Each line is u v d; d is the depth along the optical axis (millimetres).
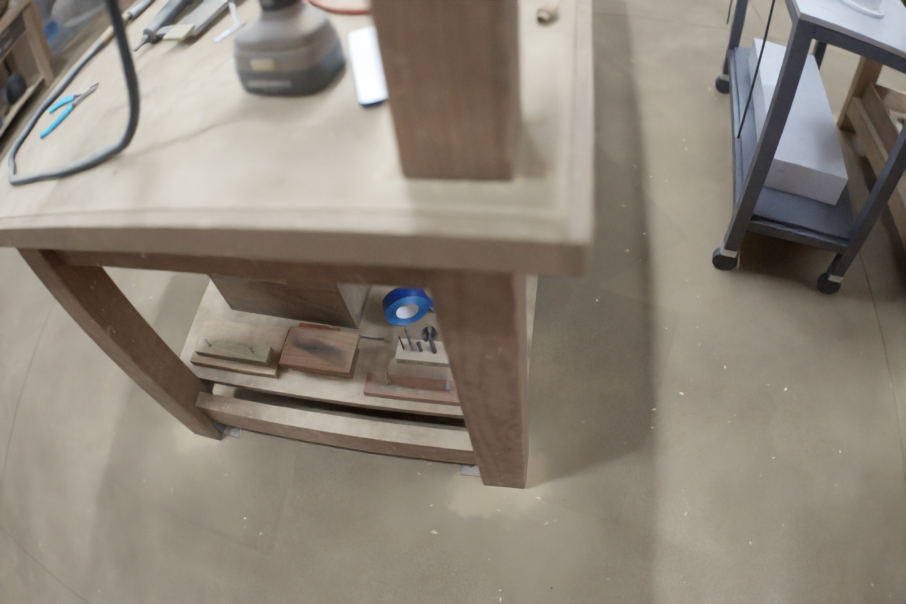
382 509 1112
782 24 2304
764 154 1103
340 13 618
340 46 517
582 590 1008
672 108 1850
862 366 1266
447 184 434
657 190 1618
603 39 2123
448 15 314
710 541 1051
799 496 1089
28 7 1906
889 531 1005
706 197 1603
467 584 1020
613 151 1717
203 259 601
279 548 1048
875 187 1086
